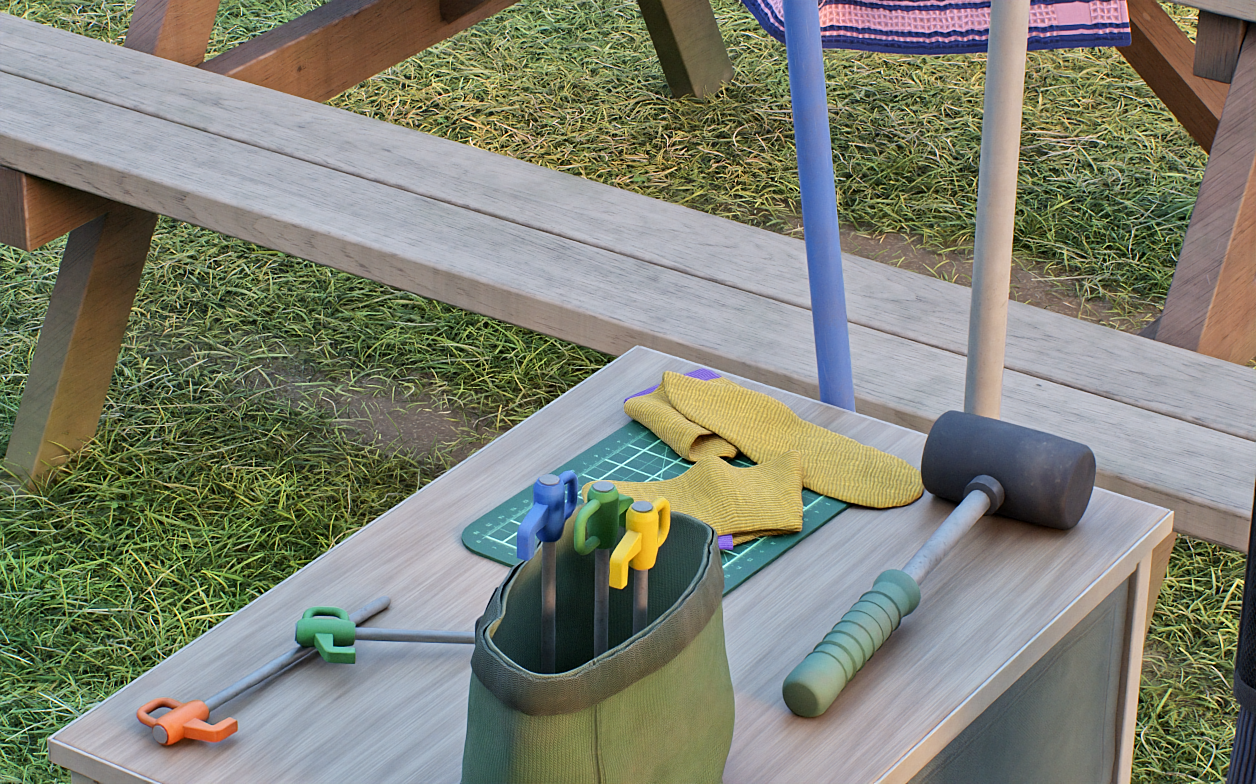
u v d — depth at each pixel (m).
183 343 4.077
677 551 1.968
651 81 4.819
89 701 3.393
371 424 3.931
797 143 2.319
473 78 4.826
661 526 1.863
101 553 3.670
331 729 2.020
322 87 3.940
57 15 4.995
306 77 3.910
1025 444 2.223
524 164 3.483
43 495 3.745
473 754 1.854
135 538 3.661
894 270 3.280
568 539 1.973
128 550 3.677
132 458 3.842
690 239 3.333
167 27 3.752
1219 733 3.398
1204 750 3.371
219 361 4.065
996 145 2.319
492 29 4.979
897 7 3.335
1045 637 2.135
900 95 4.802
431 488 2.275
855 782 1.980
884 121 4.723
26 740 3.349
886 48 3.360
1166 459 2.960
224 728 1.998
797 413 2.375
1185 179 4.562
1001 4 2.275
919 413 3.030
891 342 3.147
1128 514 2.259
